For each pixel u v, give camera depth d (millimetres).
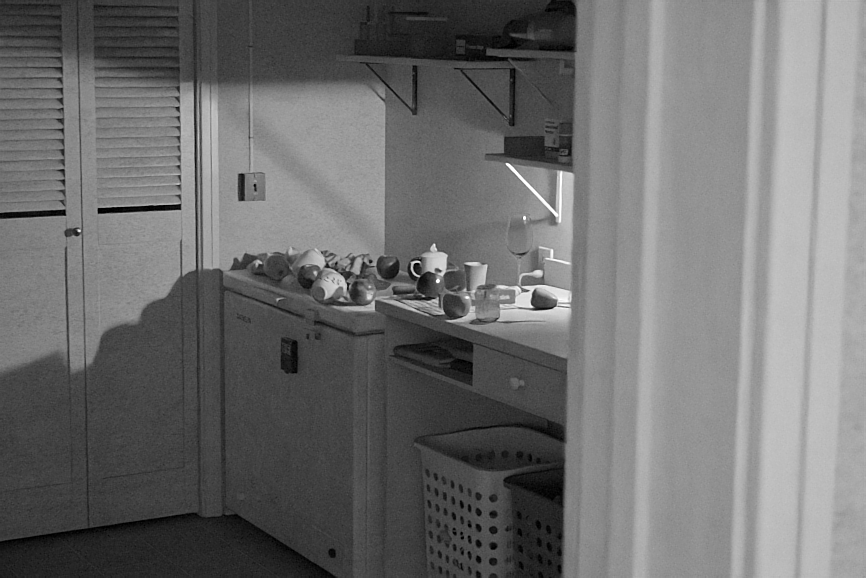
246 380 5493
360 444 4870
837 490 1070
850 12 993
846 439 1072
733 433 1022
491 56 5052
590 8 1232
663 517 1088
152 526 5631
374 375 4861
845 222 1016
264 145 5659
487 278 5372
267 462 5396
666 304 1070
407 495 4886
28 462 5427
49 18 5263
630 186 1075
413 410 4855
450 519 4684
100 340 5491
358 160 5848
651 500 1098
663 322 1074
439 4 5508
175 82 5494
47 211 6239
